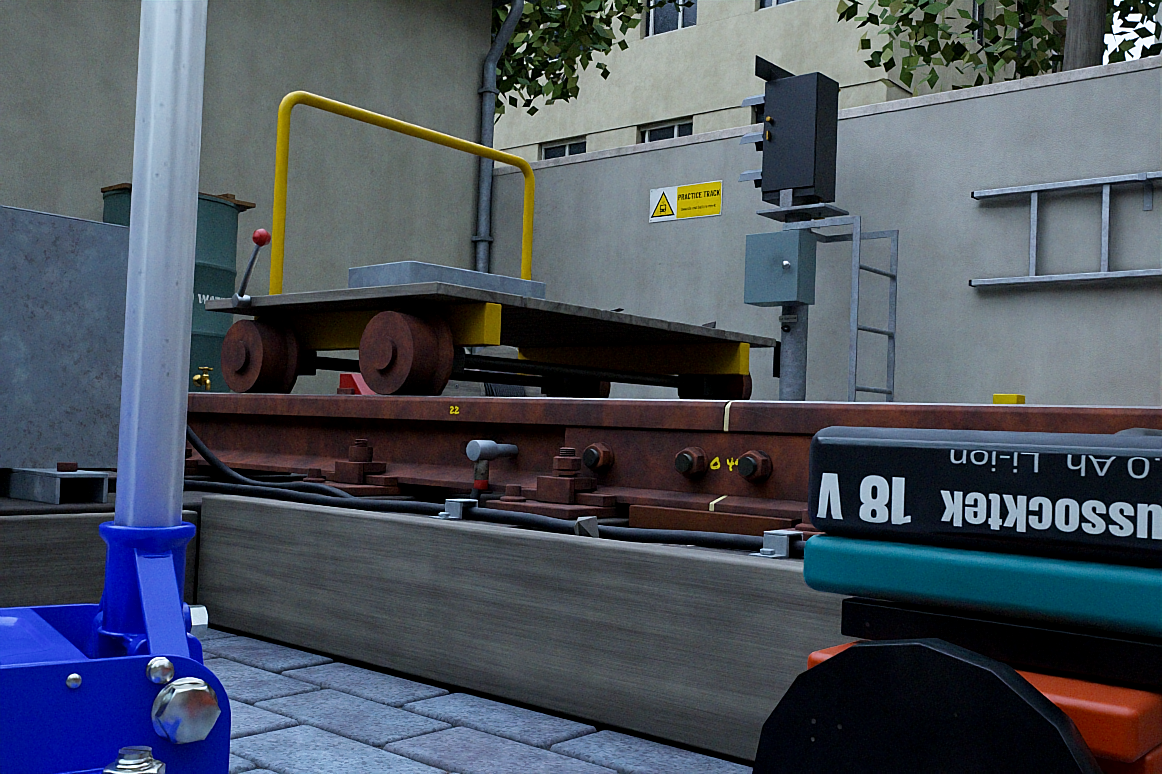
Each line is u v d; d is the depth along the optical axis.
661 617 1.052
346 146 6.128
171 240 0.654
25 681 0.544
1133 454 0.295
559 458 1.631
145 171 0.652
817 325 5.405
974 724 0.276
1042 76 4.775
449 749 0.994
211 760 0.594
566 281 6.454
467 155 6.813
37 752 0.547
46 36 4.906
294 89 5.872
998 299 4.851
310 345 2.347
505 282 2.170
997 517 0.316
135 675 0.573
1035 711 0.267
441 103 6.650
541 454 1.779
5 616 0.672
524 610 1.163
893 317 4.874
